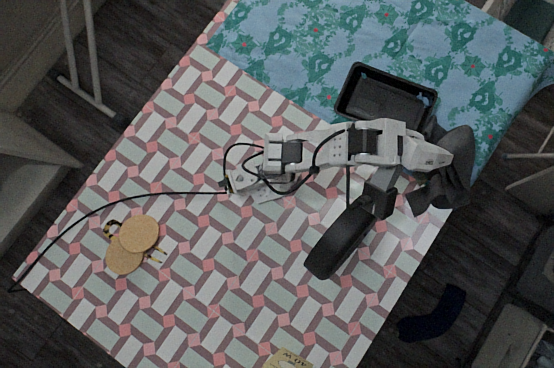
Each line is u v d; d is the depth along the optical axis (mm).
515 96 922
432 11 966
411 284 1697
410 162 616
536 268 1464
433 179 872
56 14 1801
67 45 1706
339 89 936
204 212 893
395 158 600
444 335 1660
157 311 859
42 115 1863
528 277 1490
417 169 624
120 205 900
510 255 1709
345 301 854
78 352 1678
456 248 1718
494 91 928
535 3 1879
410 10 968
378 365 1645
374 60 947
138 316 858
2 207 1700
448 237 1727
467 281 1694
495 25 952
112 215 897
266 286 863
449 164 733
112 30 1930
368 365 1646
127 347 847
